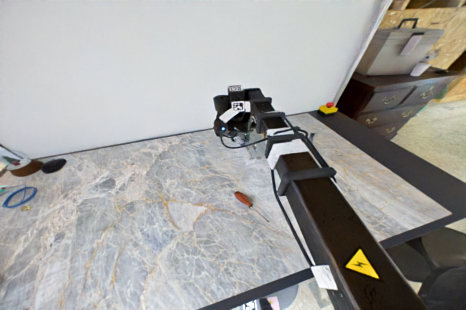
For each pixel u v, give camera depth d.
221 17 0.491
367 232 0.132
